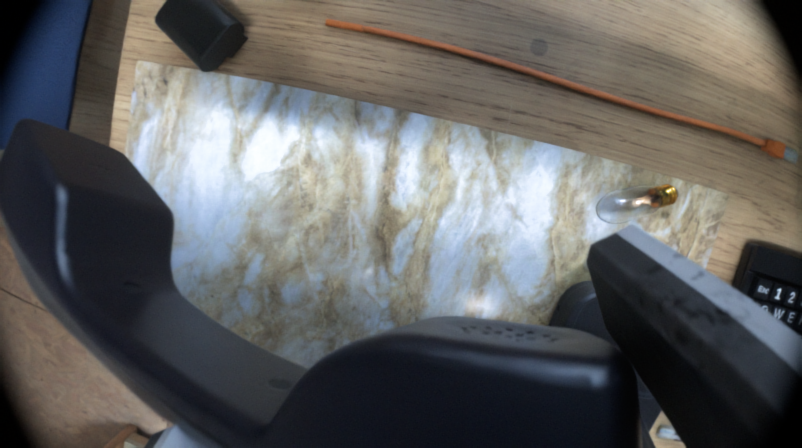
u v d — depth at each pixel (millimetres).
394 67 285
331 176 301
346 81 290
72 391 1278
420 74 285
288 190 305
